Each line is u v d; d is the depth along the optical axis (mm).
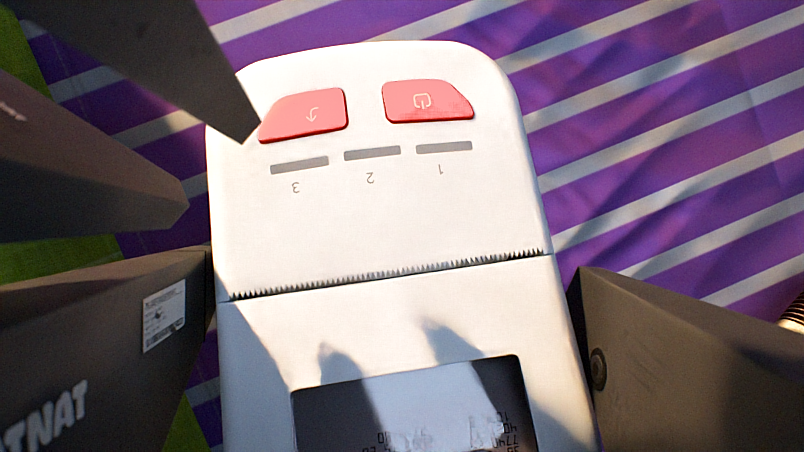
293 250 105
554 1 201
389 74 118
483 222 109
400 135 114
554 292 105
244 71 117
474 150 113
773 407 53
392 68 118
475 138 114
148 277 82
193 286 101
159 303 86
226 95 68
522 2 200
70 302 64
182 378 98
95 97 185
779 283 215
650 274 209
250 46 190
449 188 111
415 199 109
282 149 111
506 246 107
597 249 207
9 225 54
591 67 203
